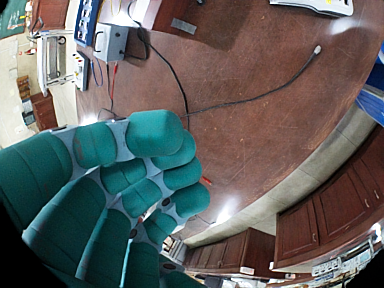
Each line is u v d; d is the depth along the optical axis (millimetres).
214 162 526
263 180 483
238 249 1712
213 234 2483
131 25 441
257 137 433
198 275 2072
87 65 593
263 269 1294
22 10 1043
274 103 381
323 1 204
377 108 490
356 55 246
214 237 2541
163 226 66
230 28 350
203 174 570
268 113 396
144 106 547
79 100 755
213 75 413
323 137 357
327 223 824
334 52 273
